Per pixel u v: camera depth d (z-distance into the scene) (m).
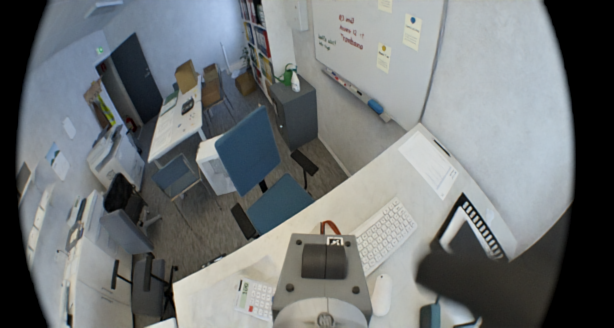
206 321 0.443
